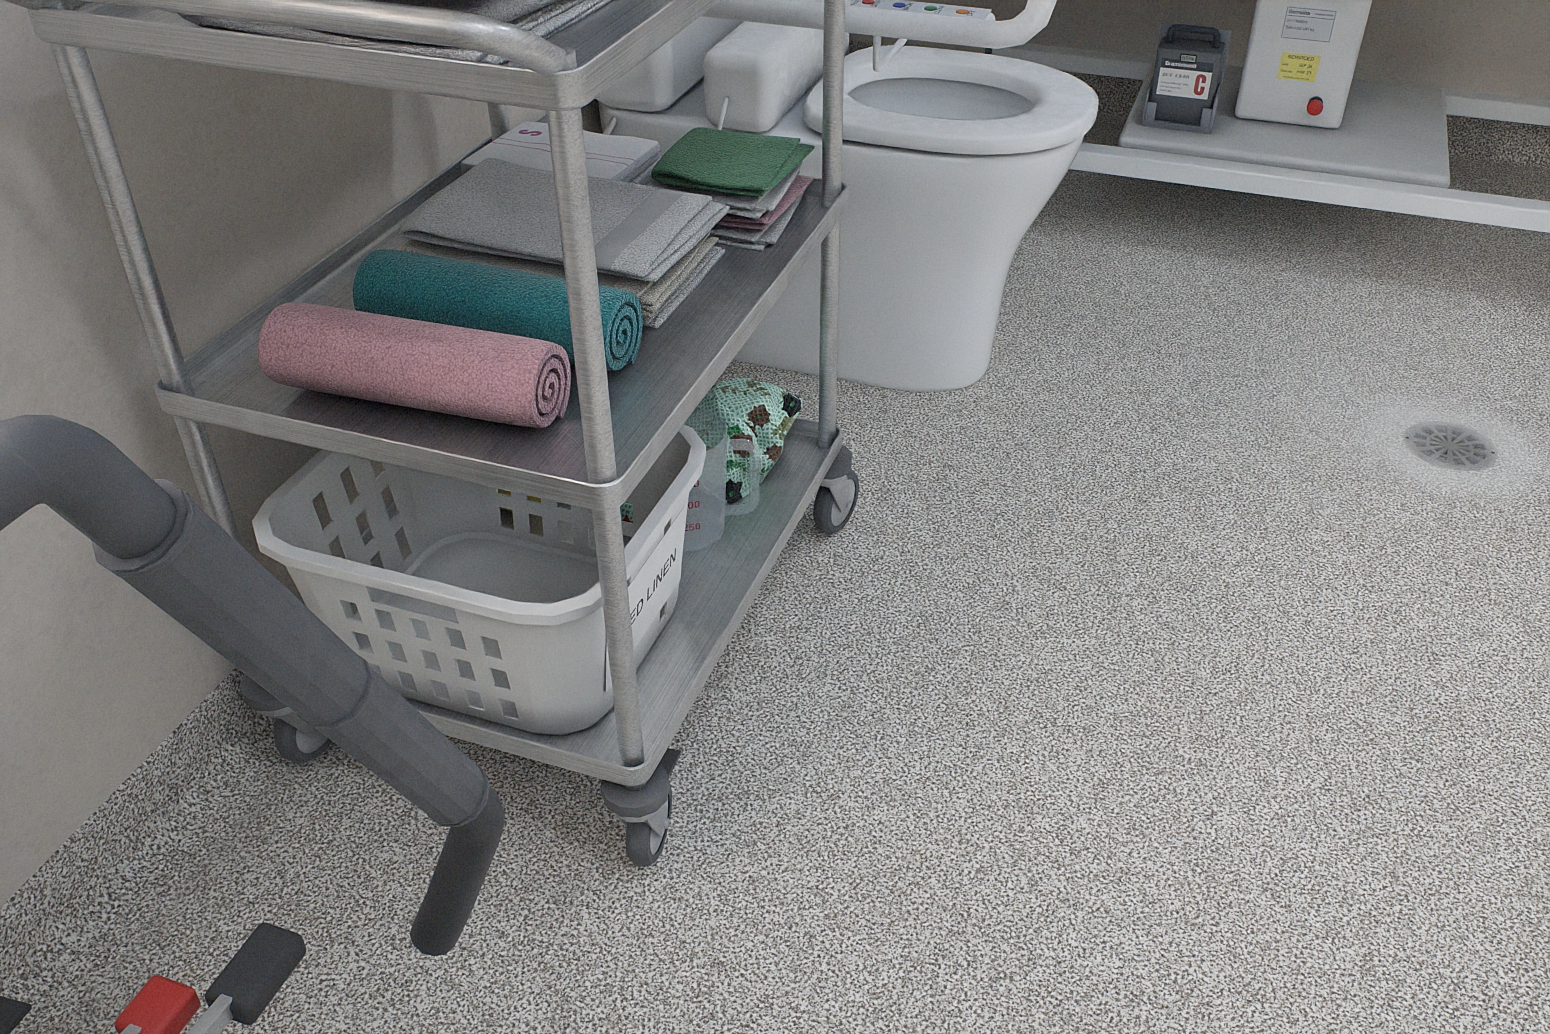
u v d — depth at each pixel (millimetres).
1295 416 2224
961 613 1846
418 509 1663
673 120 2076
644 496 1600
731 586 1640
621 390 1326
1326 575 1904
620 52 1005
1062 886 1489
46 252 1247
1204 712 1696
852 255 2150
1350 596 1868
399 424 1281
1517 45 2907
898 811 1574
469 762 827
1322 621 1828
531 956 1424
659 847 1533
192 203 1407
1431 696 1715
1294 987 1388
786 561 1937
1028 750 1648
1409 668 1756
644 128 2100
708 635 1571
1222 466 2114
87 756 1427
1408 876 1497
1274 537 1973
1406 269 2629
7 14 1159
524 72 954
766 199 1552
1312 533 1979
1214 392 2284
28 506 472
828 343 1767
